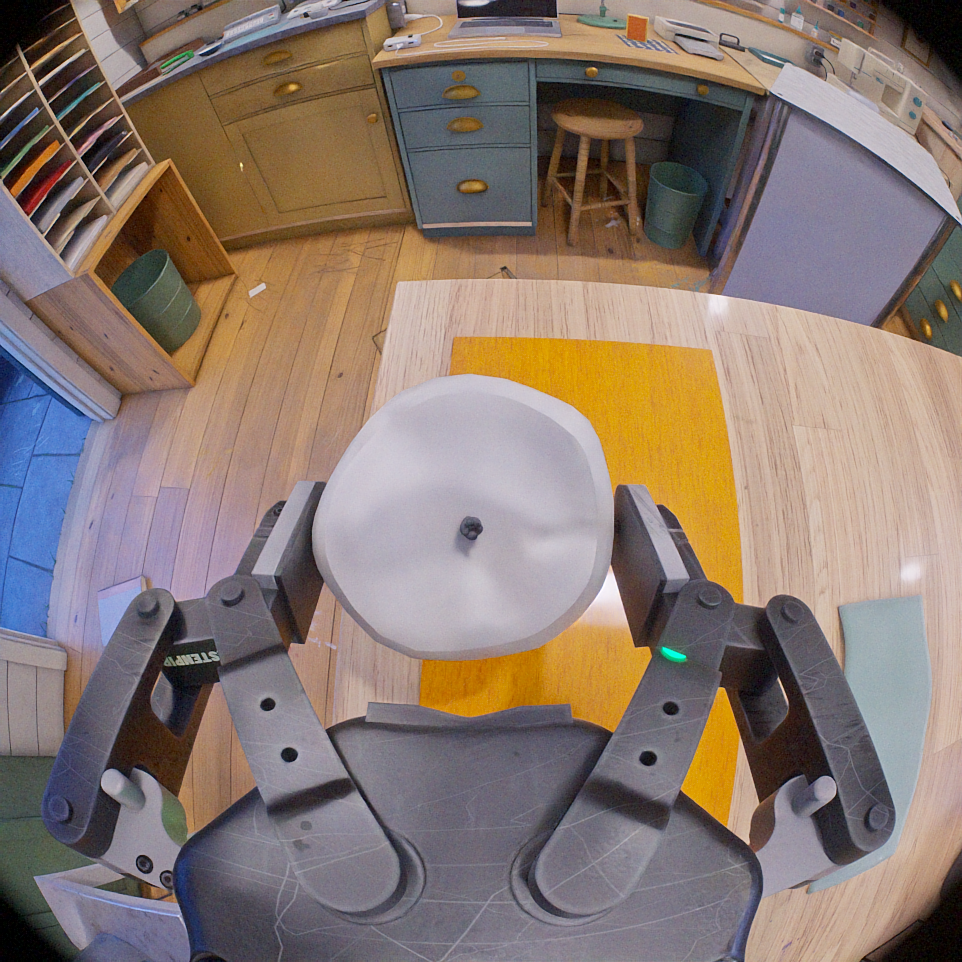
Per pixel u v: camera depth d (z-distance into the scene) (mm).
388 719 65
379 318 1426
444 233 1527
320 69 931
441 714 66
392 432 113
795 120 494
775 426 256
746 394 266
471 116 1045
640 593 100
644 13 917
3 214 546
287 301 1503
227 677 61
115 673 62
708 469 250
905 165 412
